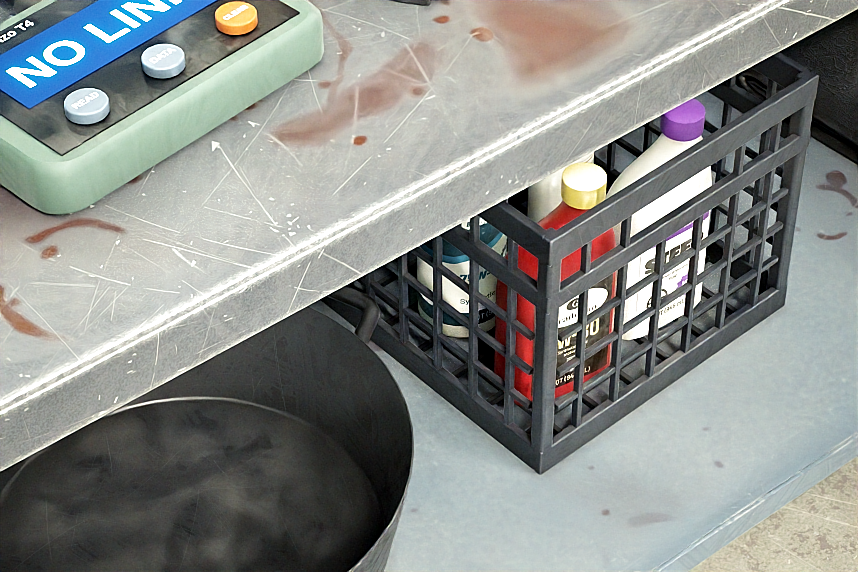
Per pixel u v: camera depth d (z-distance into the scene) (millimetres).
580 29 1251
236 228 1122
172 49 1164
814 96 1857
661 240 1803
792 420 1922
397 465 1784
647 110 1250
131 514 1838
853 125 2205
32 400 1041
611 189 1909
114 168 1128
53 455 1890
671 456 1891
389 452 1809
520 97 1204
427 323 1911
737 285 1947
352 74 1221
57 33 1188
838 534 2109
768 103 1814
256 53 1178
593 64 1227
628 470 1879
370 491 1856
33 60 1170
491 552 1810
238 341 1120
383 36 1248
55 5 1209
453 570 1796
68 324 1069
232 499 1850
